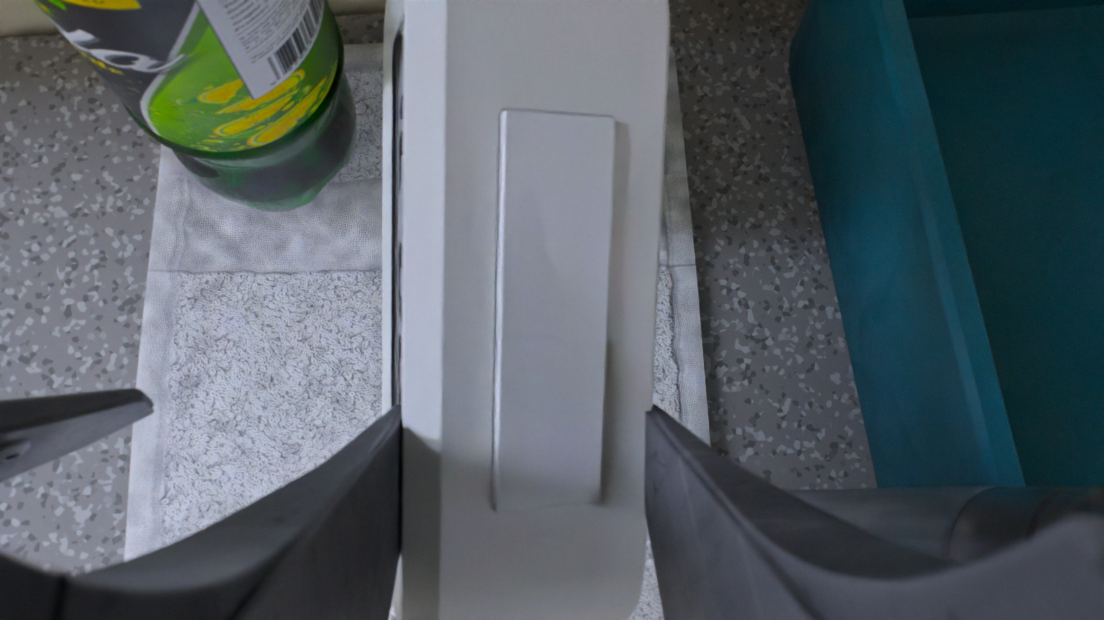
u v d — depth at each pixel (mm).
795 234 303
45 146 285
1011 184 312
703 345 290
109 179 285
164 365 268
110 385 269
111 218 282
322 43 208
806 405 288
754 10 323
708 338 291
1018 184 313
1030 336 299
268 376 270
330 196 286
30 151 284
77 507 259
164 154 285
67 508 259
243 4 166
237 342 272
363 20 307
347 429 269
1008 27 328
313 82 212
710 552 101
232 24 169
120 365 271
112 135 288
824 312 297
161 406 265
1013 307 301
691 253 293
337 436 268
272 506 94
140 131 290
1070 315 302
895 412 256
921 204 215
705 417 280
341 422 269
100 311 274
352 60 299
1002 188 312
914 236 229
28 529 257
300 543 85
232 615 68
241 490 261
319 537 90
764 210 304
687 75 314
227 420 266
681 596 119
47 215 280
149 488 259
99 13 155
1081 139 320
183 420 265
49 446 137
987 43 326
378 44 301
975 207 309
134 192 284
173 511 258
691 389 282
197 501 259
